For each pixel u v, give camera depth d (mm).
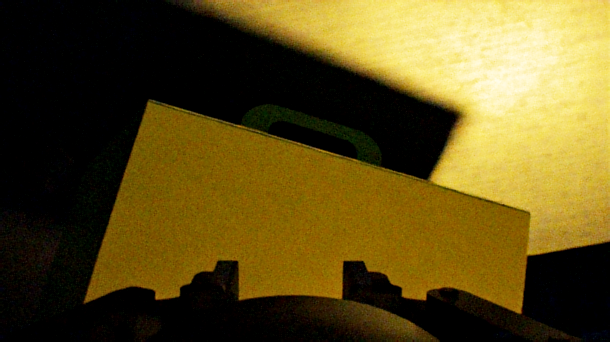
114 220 361
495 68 487
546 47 475
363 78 492
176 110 392
